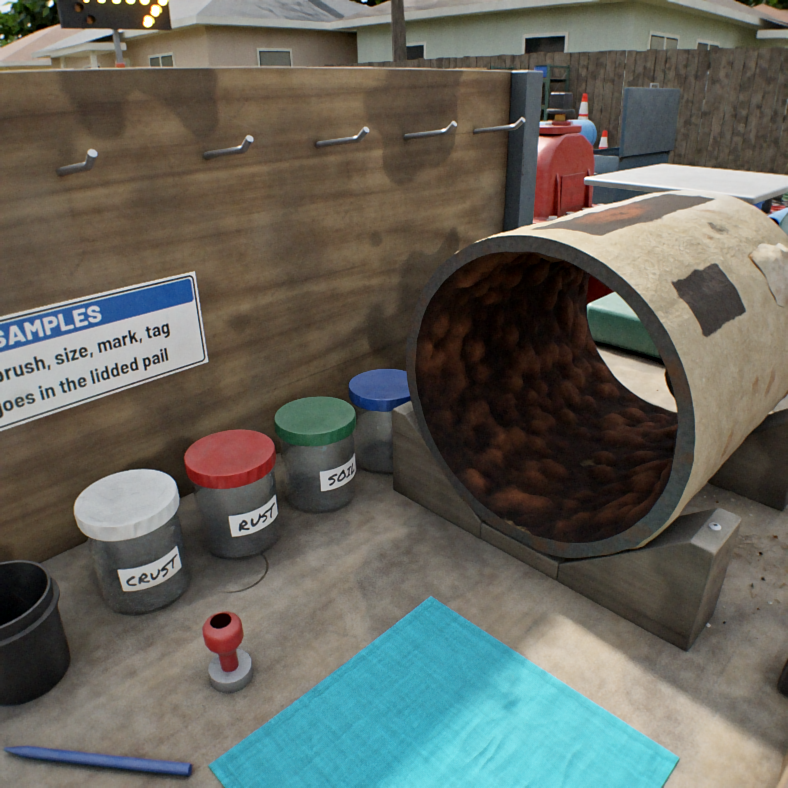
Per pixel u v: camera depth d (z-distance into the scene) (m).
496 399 0.696
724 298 0.491
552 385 0.761
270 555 0.619
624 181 0.956
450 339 0.633
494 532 0.619
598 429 0.742
